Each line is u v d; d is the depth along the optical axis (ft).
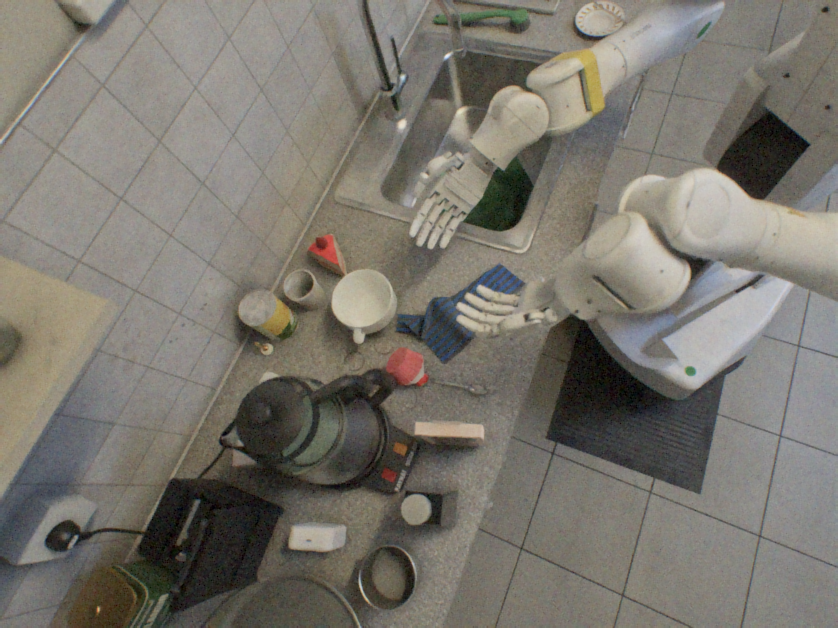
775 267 1.759
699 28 2.565
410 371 2.785
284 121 2.917
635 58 2.452
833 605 4.575
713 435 5.248
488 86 4.067
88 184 1.959
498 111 2.413
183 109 2.252
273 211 3.093
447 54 3.845
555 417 5.578
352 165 3.608
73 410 2.224
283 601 2.641
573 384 5.667
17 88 1.665
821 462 4.993
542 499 5.310
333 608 2.588
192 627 2.685
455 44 2.828
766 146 2.629
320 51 3.017
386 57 3.761
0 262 1.658
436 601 2.530
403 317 3.116
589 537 5.107
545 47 3.711
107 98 1.919
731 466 5.117
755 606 4.670
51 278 1.595
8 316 1.569
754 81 2.391
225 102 2.463
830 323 5.445
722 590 4.758
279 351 3.188
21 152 1.707
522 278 3.080
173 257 2.473
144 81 2.037
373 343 3.096
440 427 2.292
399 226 3.369
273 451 1.925
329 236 3.185
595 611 4.871
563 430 5.514
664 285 1.598
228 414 3.092
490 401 2.844
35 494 2.183
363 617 2.561
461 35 2.780
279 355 3.177
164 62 2.092
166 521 2.495
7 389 1.471
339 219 3.474
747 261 1.735
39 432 1.456
